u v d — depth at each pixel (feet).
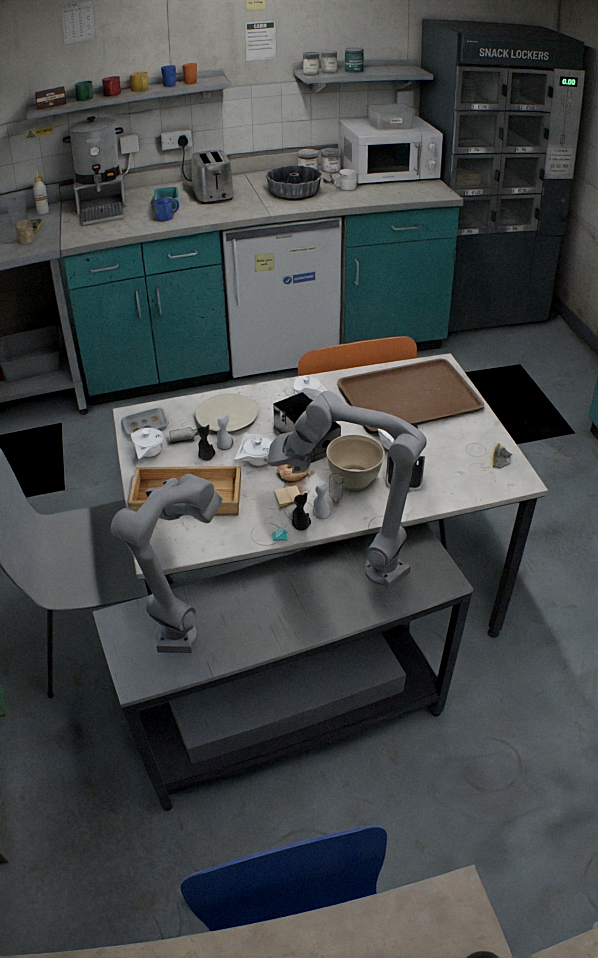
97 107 11.009
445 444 8.025
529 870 6.924
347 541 7.366
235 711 7.547
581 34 11.222
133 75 10.658
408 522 7.249
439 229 11.897
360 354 9.156
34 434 12.074
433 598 6.849
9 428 12.208
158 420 8.339
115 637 6.543
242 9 10.533
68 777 7.768
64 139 10.656
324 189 11.751
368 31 11.262
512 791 7.632
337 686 7.764
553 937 6.330
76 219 11.189
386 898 4.623
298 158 12.174
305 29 11.014
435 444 8.025
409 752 8.053
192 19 10.449
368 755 8.040
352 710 7.910
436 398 8.585
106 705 8.485
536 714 8.335
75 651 9.034
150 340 11.890
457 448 7.978
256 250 11.435
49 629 7.946
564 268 14.107
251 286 11.823
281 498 7.401
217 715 7.510
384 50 11.558
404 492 6.323
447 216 11.771
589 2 10.644
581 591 9.642
